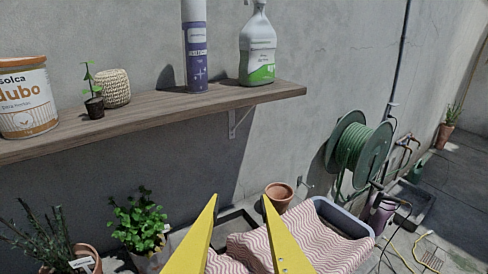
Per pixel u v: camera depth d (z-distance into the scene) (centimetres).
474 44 277.0
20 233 35.7
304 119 94.5
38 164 44.9
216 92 53.2
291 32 73.4
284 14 68.9
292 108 87.8
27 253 33.9
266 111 80.9
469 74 342.3
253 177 90.5
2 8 32.5
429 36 150.2
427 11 132.7
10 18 33.5
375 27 100.6
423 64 161.0
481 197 201.8
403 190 214.5
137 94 52.5
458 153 290.2
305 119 94.9
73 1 37.7
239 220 80.6
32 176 44.8
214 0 55.2
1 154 27.0
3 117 28.5
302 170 108.5
